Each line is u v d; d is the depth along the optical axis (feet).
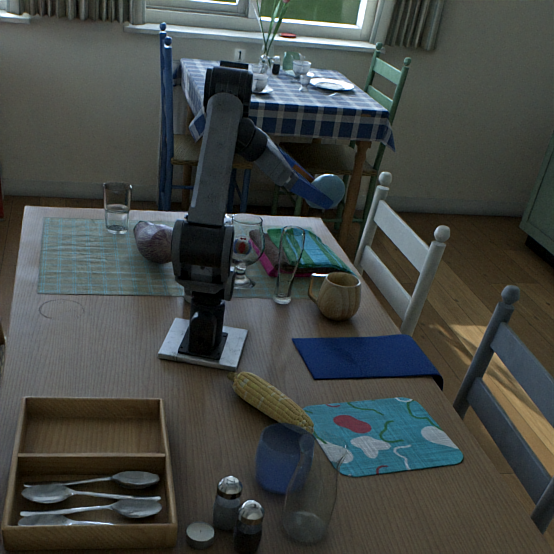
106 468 3.495
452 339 10.372
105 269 5.348
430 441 4.026
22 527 3.033
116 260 5.487
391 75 10.942
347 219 11.270
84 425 3.811
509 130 13.771
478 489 3.742
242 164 10.981
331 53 12.463
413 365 4.645
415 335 10.357
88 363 4.324
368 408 4.226
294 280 5.518
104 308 4.881
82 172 13.048
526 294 11.865
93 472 3.501
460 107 13.364
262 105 9.910
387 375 4.538
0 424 3.780
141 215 6.261
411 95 13.098
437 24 12.116
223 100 3.536
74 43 11.782
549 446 8.497
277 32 12.577
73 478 3.474
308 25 12.584
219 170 3.431
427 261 5.204
